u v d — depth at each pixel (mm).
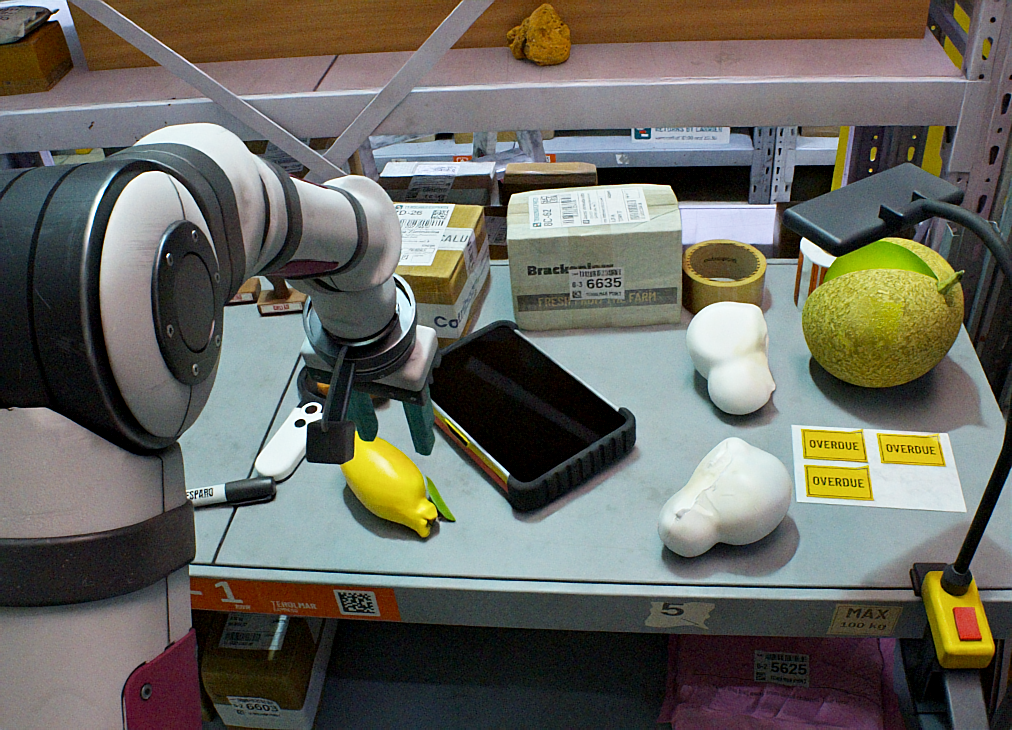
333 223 409
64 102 1145
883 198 626
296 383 996
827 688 976
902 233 1664
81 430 203
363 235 452
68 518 202
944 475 834
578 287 1012
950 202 624
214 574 818
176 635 233
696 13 1094
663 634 1132
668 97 1035
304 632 1037
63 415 206
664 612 777
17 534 200
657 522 825
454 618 815
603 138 2940
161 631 225
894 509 811
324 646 1105
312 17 1149
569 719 1055
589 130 2992
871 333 841
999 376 1201
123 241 201
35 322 194
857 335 851
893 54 1046
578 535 821
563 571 792
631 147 2878
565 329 1052
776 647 1022
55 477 200
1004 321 1146
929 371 947
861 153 1576
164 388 214
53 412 200
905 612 747
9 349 196
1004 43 951
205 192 271
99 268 199
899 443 869
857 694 970
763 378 894
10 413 198
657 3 1092
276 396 1003
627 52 1103
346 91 1080
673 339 1022
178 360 217
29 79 1172
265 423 970
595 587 776
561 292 1018
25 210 200
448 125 1087
